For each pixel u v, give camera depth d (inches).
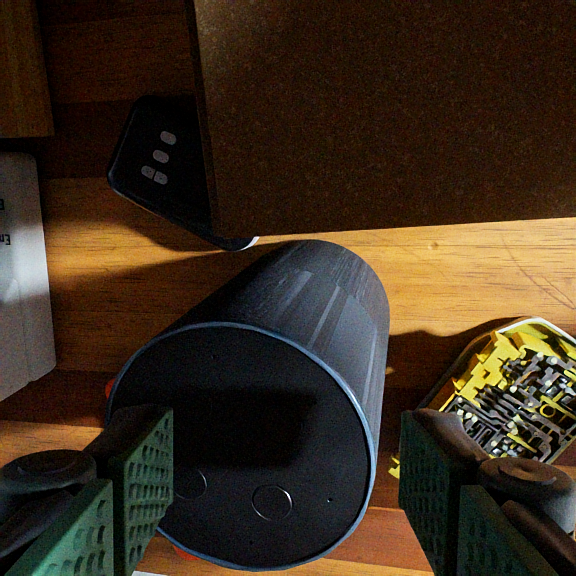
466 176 3.90
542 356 10.51
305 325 6.41
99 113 11.75
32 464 3.52
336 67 3.90
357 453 6.04
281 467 6.31
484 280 10.89
